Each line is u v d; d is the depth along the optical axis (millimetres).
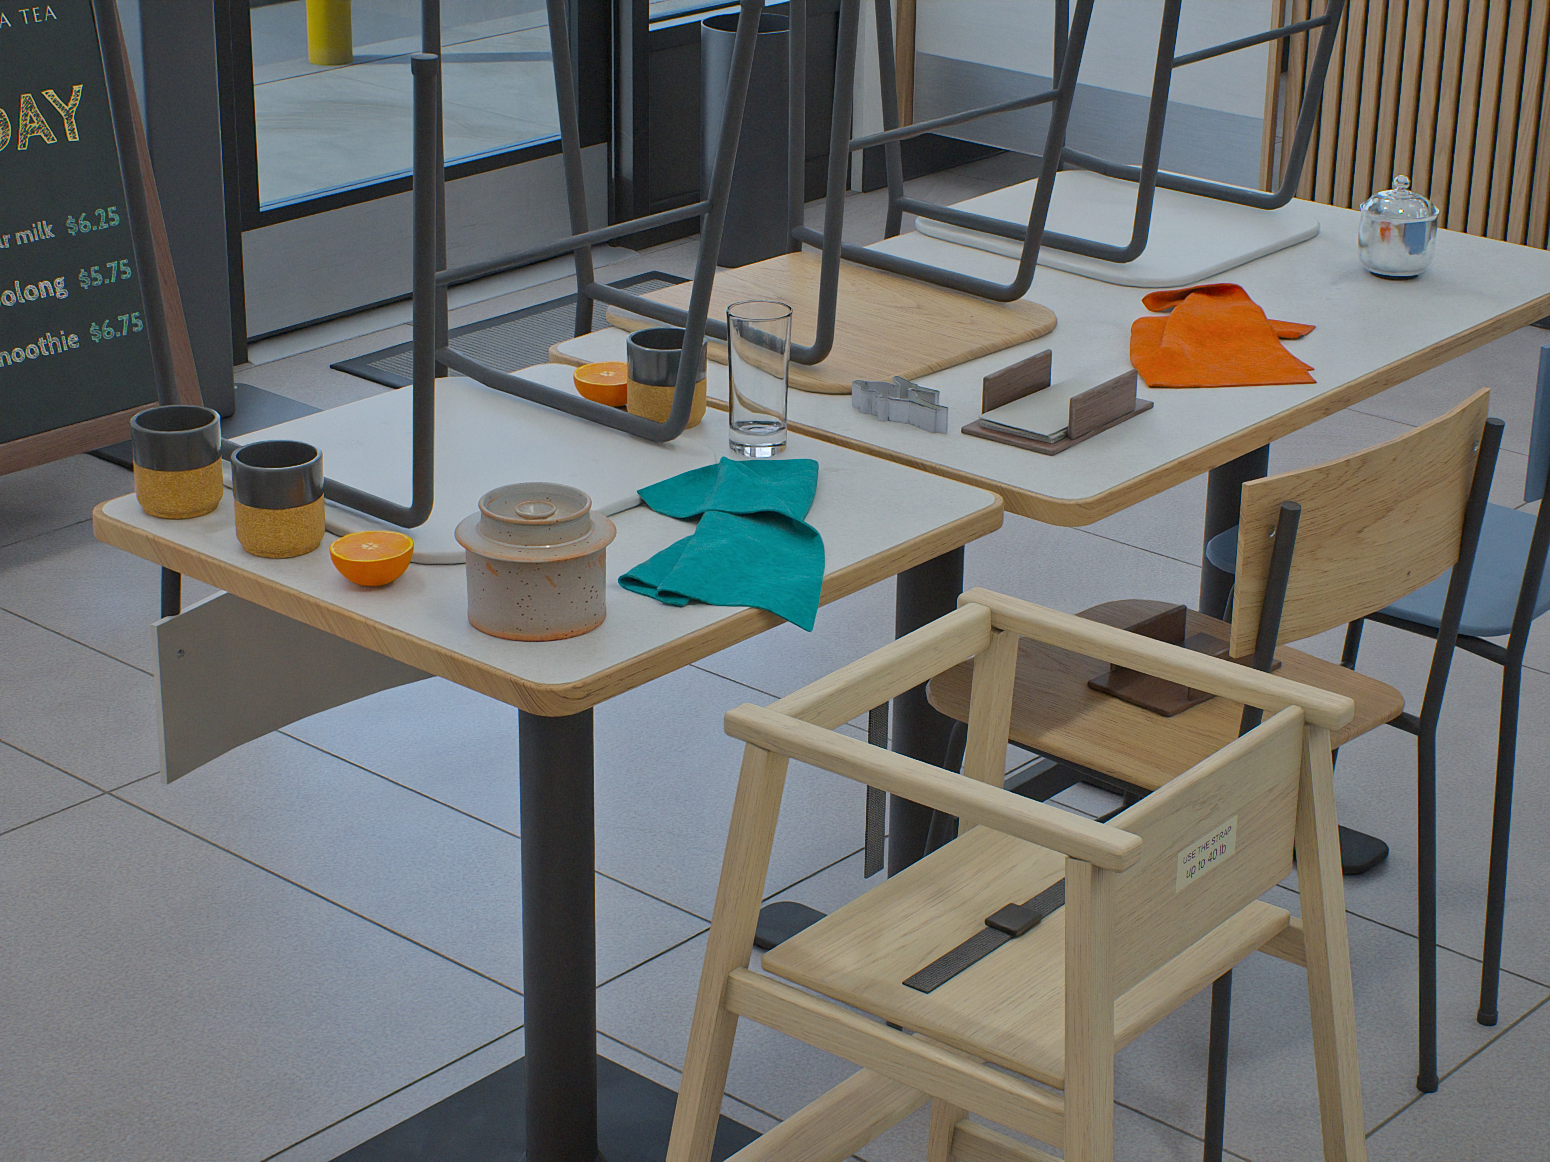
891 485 2875
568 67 3258
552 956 2959
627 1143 3155
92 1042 3356
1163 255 3570
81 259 4616
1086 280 3513
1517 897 3718
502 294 5995
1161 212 3747
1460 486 3014
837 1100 2796
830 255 3072
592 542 2514
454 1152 3134
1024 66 6520
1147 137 3429
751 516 2753
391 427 2971
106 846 3791
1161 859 2356
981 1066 2383
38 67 4558
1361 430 5313
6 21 4519
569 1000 2979
